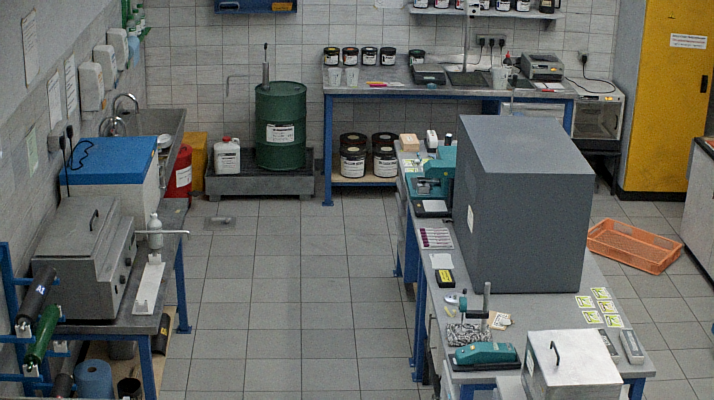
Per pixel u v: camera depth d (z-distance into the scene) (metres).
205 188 6.751
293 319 5.434
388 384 4.903
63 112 4.450
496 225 3.848
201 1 6.691
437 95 6.532
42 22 3.962
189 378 4.856
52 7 4.117
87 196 4.346
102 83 4.840
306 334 5.298
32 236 3.937
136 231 4.334
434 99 7.228
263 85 6.720
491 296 3.989
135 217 4.422
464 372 3.479
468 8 6.378
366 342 5.253
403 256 5.520
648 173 7.013
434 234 4.440
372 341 5.264
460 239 4.343
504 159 3.866
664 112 6.788
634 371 3.516
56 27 4.220
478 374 3.470
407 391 4.855
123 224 4.185
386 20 6.900
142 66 6.755
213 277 5.828
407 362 5.093
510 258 3.926
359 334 5.323
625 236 6.581
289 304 5.581
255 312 5.482
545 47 7.103
